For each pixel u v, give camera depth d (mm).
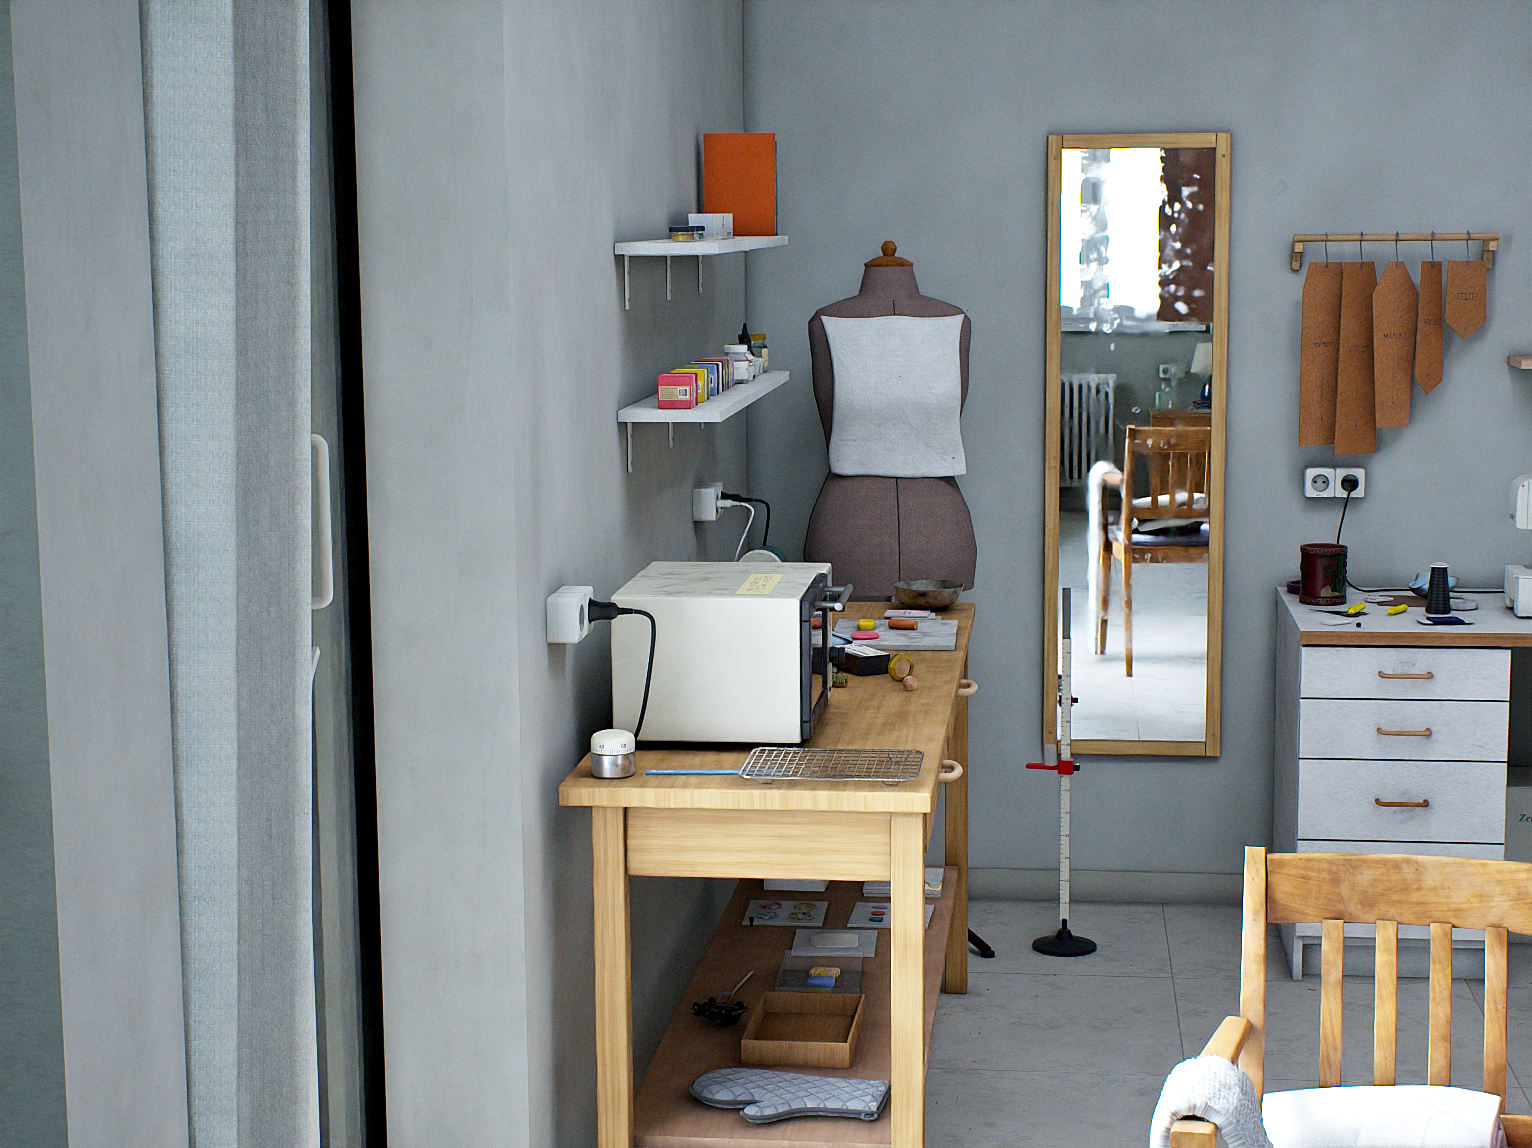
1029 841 5796
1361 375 5487
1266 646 5668
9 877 1563
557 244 3572
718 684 3670
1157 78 5515
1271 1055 4732
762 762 3545
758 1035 4025
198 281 1747
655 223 4423
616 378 4050
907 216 5620
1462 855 5097
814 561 5331
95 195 1614
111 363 1643
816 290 5668
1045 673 5713
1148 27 5501
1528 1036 4831
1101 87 5531
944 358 5246
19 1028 1577
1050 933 5536
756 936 4591
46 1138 1586
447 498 3316
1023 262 5606
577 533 3736
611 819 3497
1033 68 5542
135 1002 1696
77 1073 1597
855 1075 3850
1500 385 5527
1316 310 5459
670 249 4007
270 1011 1921
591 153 3822
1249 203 5531
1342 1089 2800
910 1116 3510
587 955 3844
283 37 1861
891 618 4821
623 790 3461
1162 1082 4590
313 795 3430
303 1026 2040
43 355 1534
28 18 1509
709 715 3678
